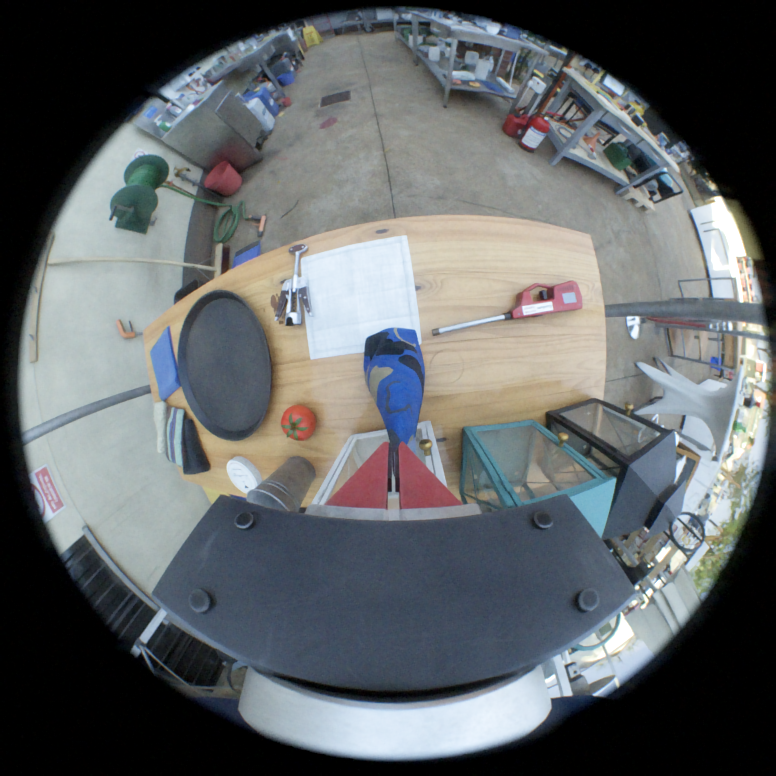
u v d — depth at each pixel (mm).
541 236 247
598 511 112
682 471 516
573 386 297
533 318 280
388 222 263
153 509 510
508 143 757
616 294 959
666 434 113
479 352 298
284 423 295
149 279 589
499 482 178
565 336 281
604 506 112
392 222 263
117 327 422
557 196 844
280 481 270
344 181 950
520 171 830
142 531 370
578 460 176
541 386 302
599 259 920
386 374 196
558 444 220
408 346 260
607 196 726
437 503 74
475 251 265
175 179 438
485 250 264
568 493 136
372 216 1010
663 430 124
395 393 166
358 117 765
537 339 287
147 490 518
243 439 334
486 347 296
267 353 295
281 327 307
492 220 250
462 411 319
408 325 295
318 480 365
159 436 319
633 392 1104
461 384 310
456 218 255
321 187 963
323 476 362
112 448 360
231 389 332
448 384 311
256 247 1067
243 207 977
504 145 770
